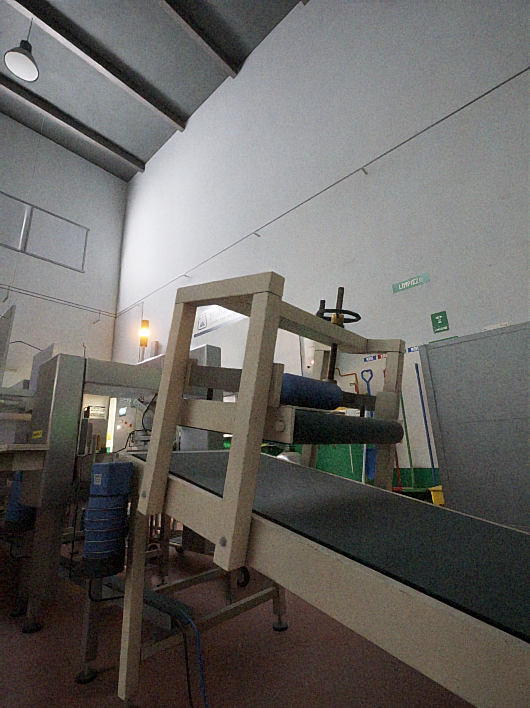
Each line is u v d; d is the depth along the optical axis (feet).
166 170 28.065
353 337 4.423
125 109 26.275
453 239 11.995
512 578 2.144
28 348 24.107
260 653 4.096
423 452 11.318
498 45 12.219
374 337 13.267
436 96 13.436
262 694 3.389
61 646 4.430
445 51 13.541
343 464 13.134
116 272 30.302
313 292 15.650
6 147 25.891
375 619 1.879
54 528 4.495
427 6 14.479
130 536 3.535
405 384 12.115
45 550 4.503
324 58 18.080
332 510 2.999
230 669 3.809
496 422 4.054
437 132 13.129
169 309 23.688
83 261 28.236
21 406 9.920
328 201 16.070
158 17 20.895
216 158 23.315
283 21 21.143
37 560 4.614
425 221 12.785
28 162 26.829
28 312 24.590
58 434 4.674
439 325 11.761
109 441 26.282
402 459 11.712
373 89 15.550
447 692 3.315
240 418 2.575
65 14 20.584
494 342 4.219
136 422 21.180
